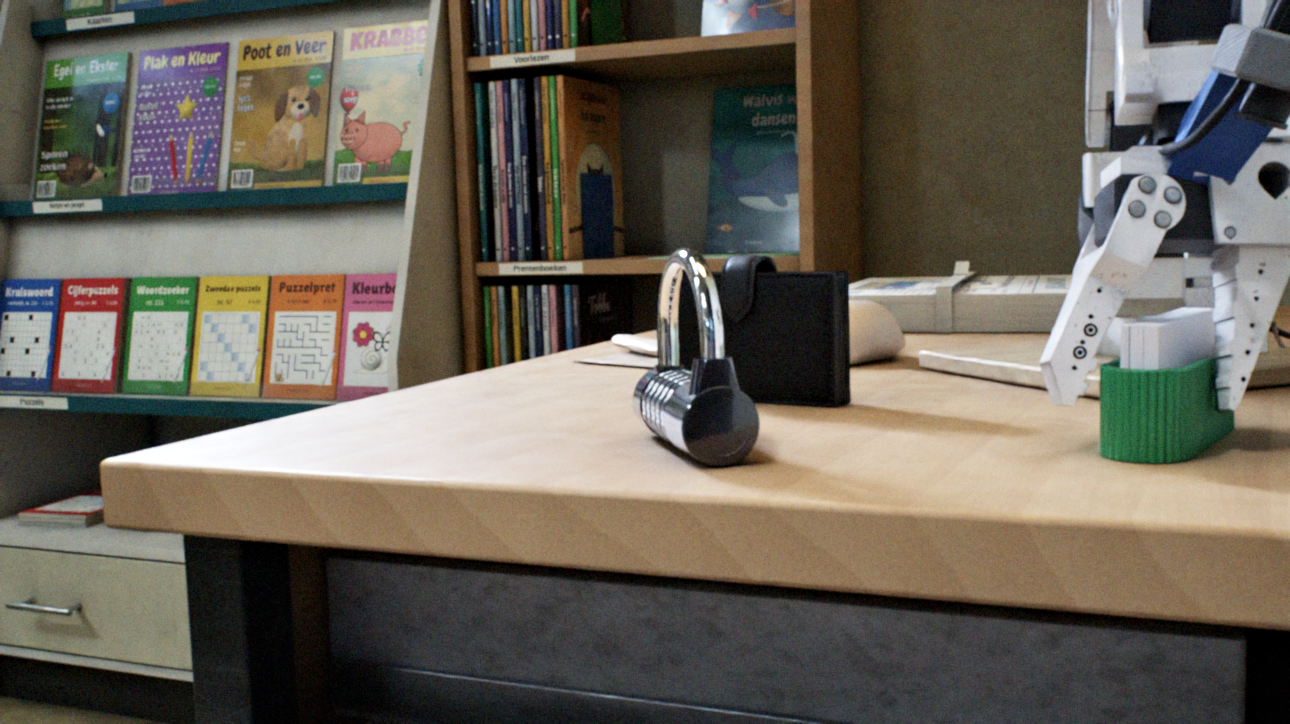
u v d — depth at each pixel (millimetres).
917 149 2040
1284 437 493
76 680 2266
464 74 1989
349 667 587
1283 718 611
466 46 1993
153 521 515
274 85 2206
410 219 1918
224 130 2247
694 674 523
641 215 2225
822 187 1836
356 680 586
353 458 509
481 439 546
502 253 2018
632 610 531
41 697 2306
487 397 683
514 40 1967
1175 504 387
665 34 2171
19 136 2396
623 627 534
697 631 521
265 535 493
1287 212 454
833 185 1896
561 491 440
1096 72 642
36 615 2231
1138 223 455
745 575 416
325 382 2051
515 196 2002
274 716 546
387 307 2010
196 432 2676
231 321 2140
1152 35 481
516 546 449
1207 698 446
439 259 1985
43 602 2221
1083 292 464
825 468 459
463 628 566
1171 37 480
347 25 2165
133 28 2359
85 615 2184
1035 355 702
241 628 529
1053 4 1936
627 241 2241
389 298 2011
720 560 419
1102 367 463
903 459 472
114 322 2231
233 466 499
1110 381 456
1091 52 639
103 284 2252
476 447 526
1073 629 462
